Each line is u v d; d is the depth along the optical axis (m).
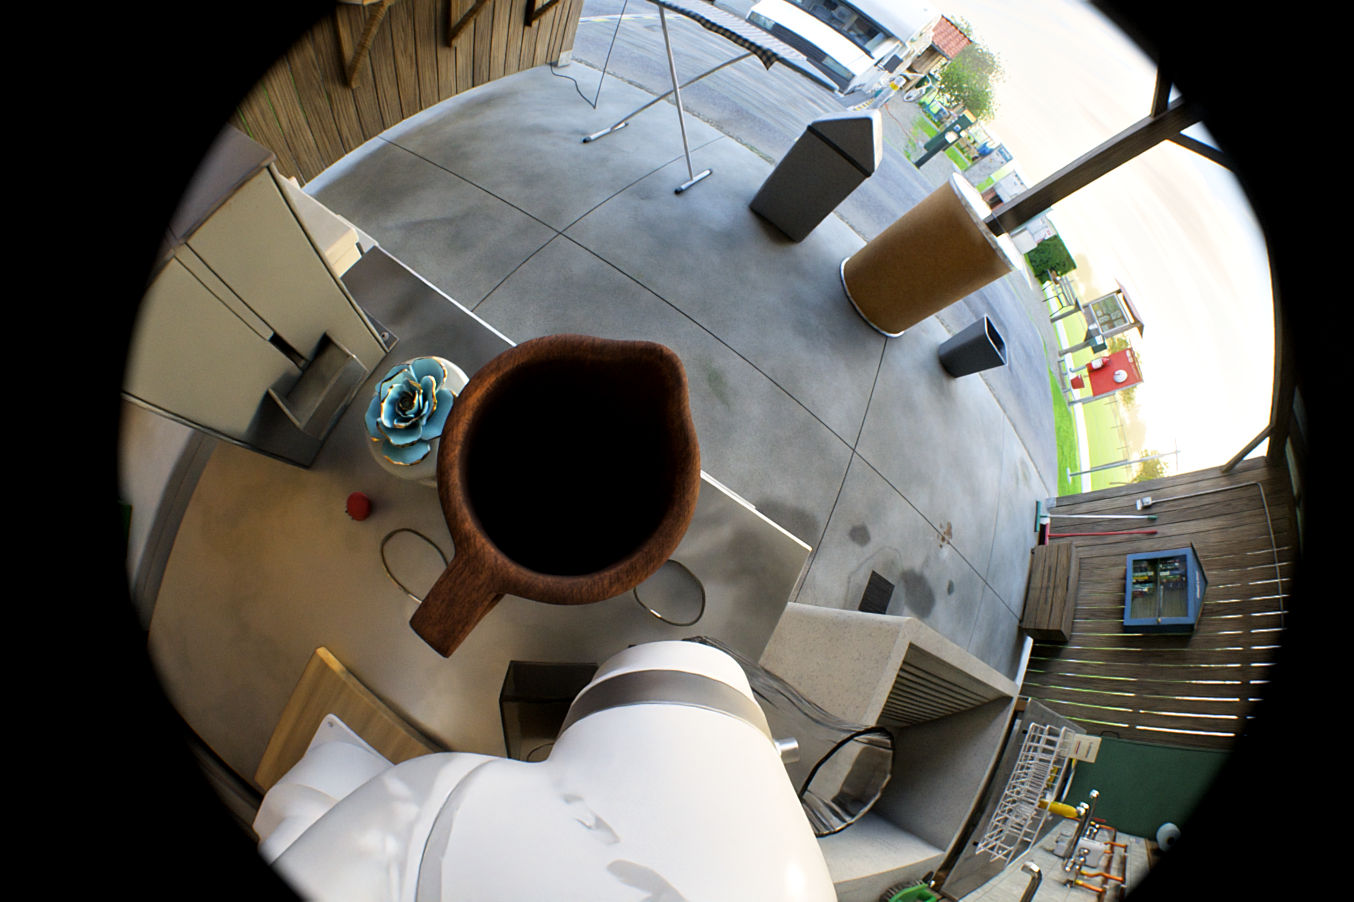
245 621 0.126
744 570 0.345
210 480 0.125
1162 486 1.648
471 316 0.277
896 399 1.851
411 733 0.179
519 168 1.189
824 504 1.496
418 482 0.215
